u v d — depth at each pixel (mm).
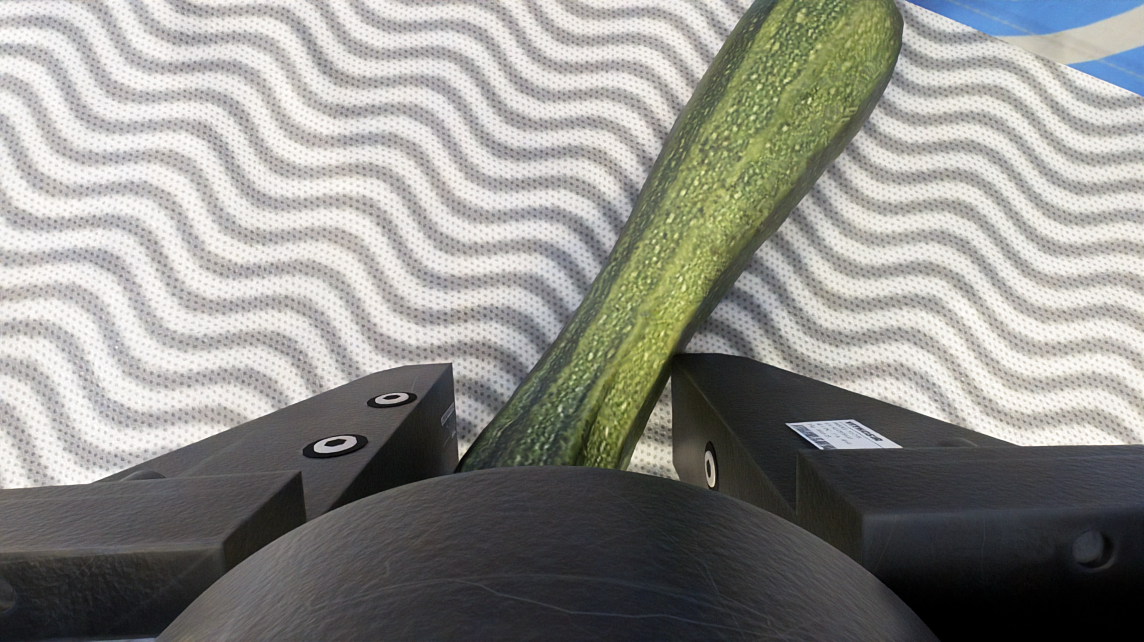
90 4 160
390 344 142
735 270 129
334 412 96
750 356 146
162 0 162
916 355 148
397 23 164
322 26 162
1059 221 160
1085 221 160
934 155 163
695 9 170
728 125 124
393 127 156
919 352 149
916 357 148
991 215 159
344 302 144
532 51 164
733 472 80
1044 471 50
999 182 162
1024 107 168
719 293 129
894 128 164
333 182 151
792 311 149
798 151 125
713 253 123
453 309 145
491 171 154
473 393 140
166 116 153
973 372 148
